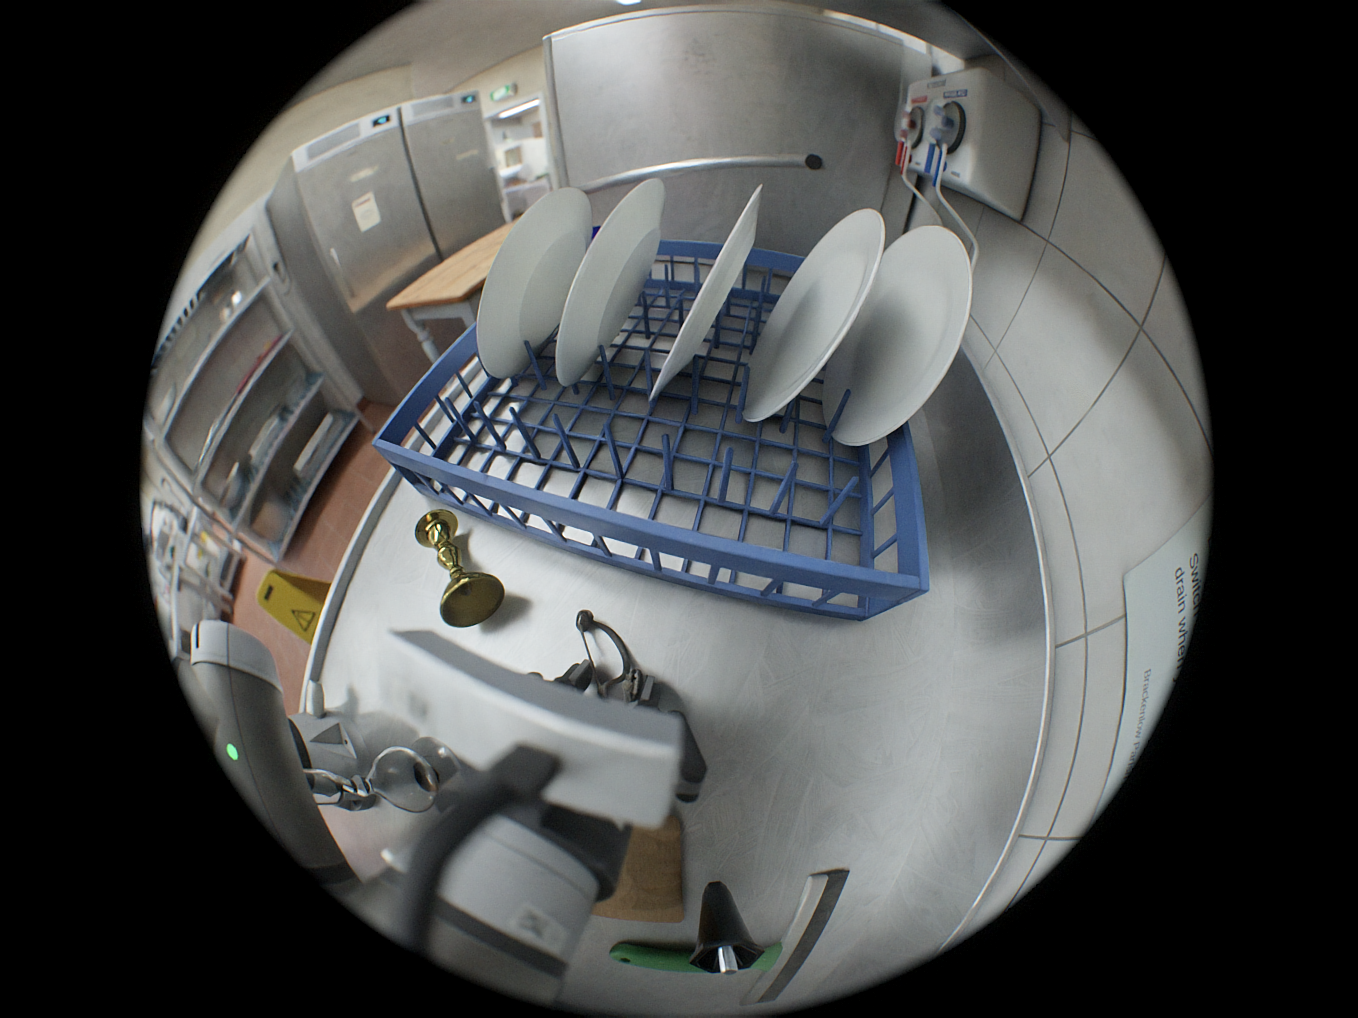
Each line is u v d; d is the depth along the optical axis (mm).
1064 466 131
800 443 348
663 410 378
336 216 634
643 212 231
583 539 294
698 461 330
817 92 246
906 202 374
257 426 842
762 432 357
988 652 165
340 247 770
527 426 364
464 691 59
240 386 564
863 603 238
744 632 246
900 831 122
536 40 885
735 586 248
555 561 282
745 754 191
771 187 438
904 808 137
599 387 404
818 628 243
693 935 79
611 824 71
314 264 726
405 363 1551
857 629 239
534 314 324
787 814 157
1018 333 185
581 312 244
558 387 408
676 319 475
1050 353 142
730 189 464
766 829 151
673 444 350
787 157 356
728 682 224
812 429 359
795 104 281
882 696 204
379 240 997
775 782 175
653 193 231
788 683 221
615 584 271
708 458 339
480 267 1120
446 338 1832
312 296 929
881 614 244
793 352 300
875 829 132
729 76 261
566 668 231
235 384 573
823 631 241
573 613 257
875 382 281
